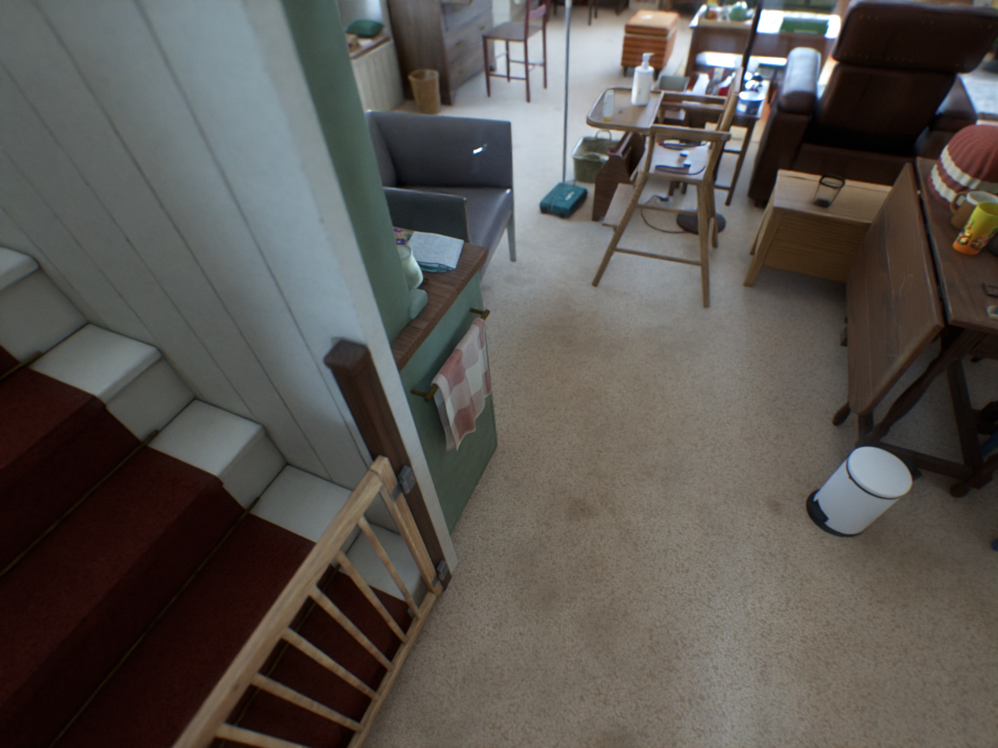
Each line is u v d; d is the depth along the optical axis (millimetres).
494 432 1819
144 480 1143
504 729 1316
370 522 1502
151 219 783
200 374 1179
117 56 568
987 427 1757
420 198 1751
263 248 722
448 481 1514
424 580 1387
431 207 1763
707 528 1672
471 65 4256
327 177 620
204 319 962
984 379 2078
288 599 785
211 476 1146
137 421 1184
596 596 1534
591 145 3345
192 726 677
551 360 2198
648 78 2063
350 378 795
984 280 1351
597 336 2292
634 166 2985
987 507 1702
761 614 1491
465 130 2160
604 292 2501
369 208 848
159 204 745
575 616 1497
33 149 772
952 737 1286
